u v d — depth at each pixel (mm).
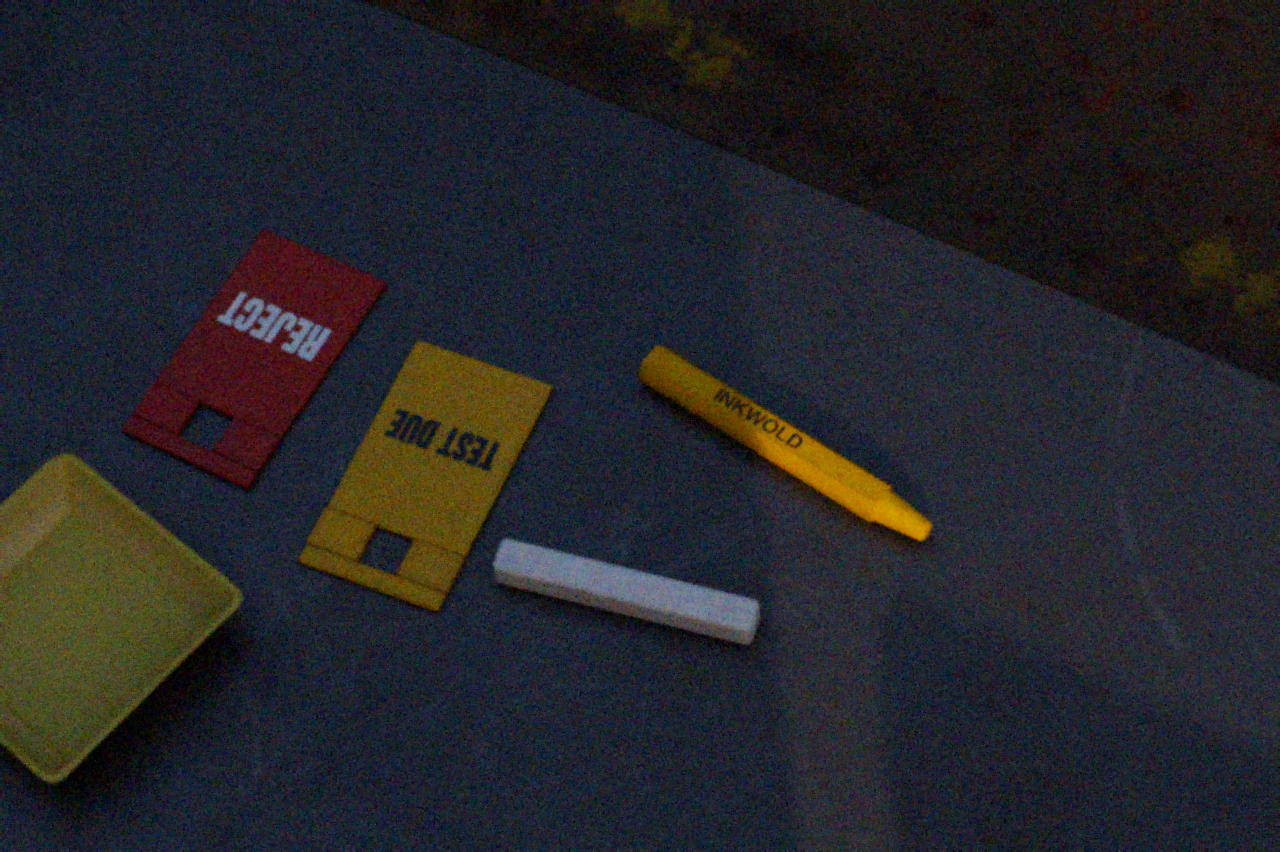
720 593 899
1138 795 874
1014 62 2033
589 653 904
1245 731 883
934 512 924
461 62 1018
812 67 2036
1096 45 2038
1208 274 1941
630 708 894
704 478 933
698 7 2066
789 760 884
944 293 964
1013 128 2005
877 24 2053
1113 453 932
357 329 965
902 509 912
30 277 981
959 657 899
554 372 954
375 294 969
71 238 988
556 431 943
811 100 2022
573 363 956
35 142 1008
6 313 974
